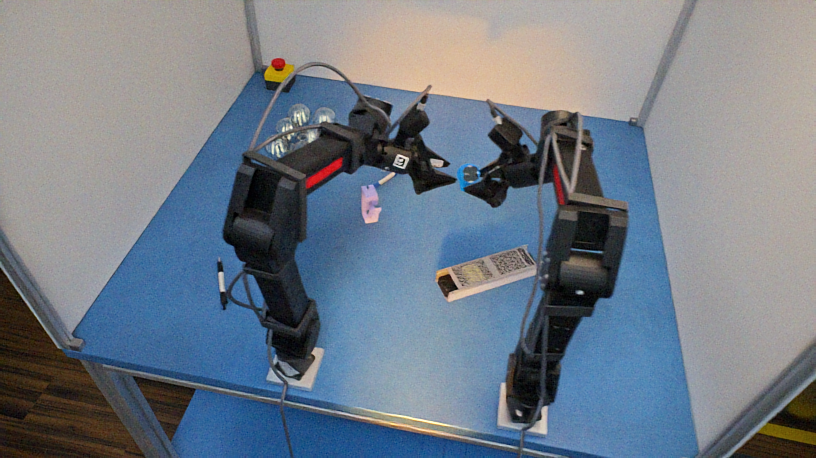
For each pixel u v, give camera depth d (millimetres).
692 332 1095
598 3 1444
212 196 1372
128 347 1081
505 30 1538
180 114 1360
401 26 1585
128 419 1301
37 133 927
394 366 1078
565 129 875
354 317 1150
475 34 1561
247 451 1567
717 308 1010
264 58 1739
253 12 1629
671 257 1265
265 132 1552
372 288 1202
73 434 1815
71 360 1993
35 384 1926
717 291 1020
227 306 1155
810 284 759
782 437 1913
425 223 1341
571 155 837
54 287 1027
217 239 1278
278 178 745
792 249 813
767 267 871
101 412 1869
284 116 1606
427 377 1065
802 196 811
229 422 1621
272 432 1606
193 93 1405
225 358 1074
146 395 1917
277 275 805
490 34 1553
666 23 1448
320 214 1346
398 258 1263
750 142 990
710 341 1015
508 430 998
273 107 1633
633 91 1593
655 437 1004
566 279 724
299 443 1588
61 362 1986
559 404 1039
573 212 706
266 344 1007
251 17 1628
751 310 896
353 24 1607
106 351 1073
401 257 1265
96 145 1076
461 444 1606
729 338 950
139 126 1203
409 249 1282
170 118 1319
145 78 1196
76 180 1038
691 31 1378
